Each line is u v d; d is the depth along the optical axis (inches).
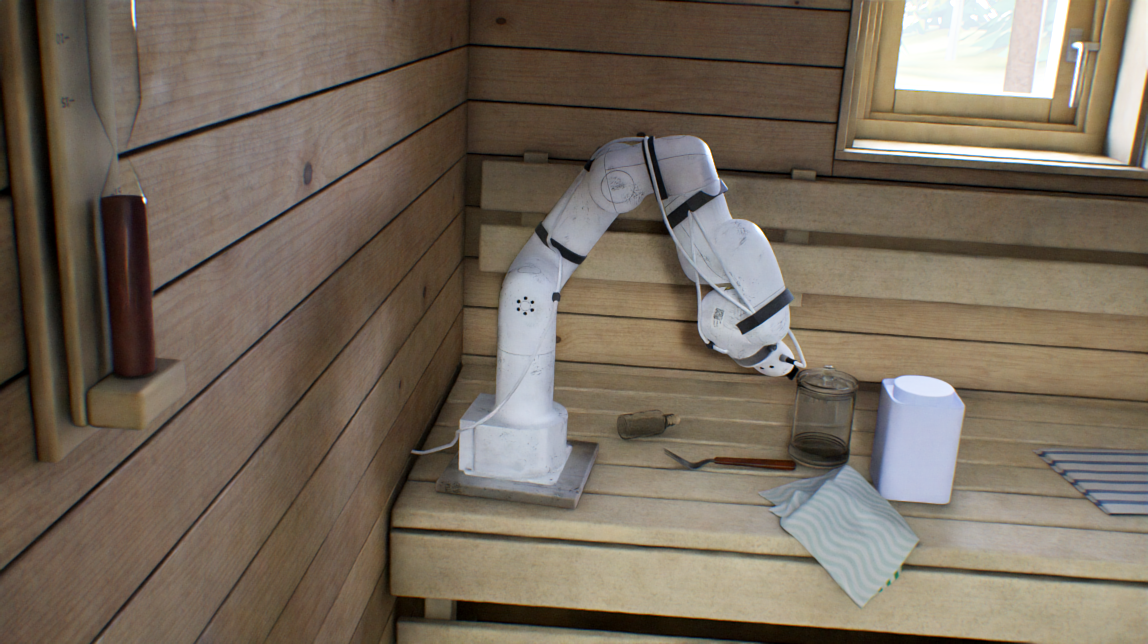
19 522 21.68
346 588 48.78
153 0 25.97
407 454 60.59
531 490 57.67
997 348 76.47
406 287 57.27
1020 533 57.55
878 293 73.93
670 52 71.73
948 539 56.44
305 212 38.93
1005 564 55.48
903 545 55.33
